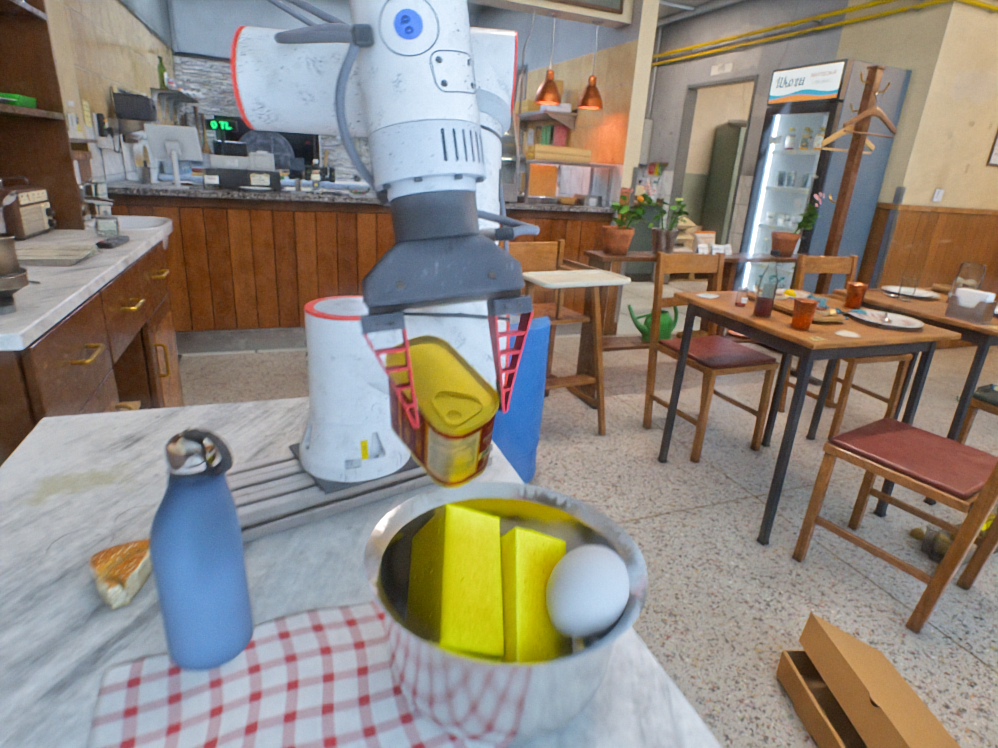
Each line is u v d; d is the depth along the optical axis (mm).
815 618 1378
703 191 7286
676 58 5985
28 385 997
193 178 4628
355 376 702
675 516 2126
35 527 673
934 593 1580
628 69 3867
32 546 642
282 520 693
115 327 1467
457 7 369
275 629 552
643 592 460
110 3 3492
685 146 6128
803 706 1335
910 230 4125
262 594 596
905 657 1550
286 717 468
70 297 1176
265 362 3361
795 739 1299
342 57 449
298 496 700
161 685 487
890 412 2926
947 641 1616
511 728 421
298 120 471
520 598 457
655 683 524
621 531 538
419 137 365
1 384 968
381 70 362
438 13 358
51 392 1049
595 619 428
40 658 506
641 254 2975
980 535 2093
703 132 7006
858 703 1202
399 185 383
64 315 1134
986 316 2118
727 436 2820
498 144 797
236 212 3274
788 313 2073
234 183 3418
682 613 1653
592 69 4299
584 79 4418
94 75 3078
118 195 3036
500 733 423
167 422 946
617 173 4073
